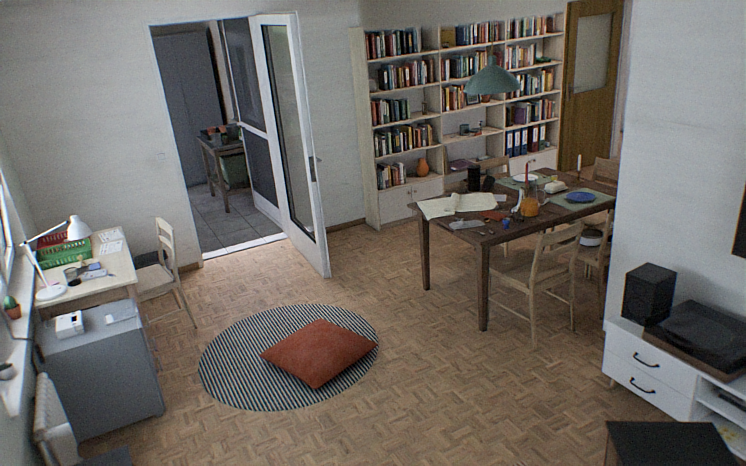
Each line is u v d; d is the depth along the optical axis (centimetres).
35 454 251.3
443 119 596.9
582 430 299.9
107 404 319.9
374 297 449.5
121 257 381.5
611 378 326.7
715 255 286.6
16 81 414.3
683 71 276.3
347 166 565.4
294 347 366.5
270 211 619.9
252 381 361.9
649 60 291.0
